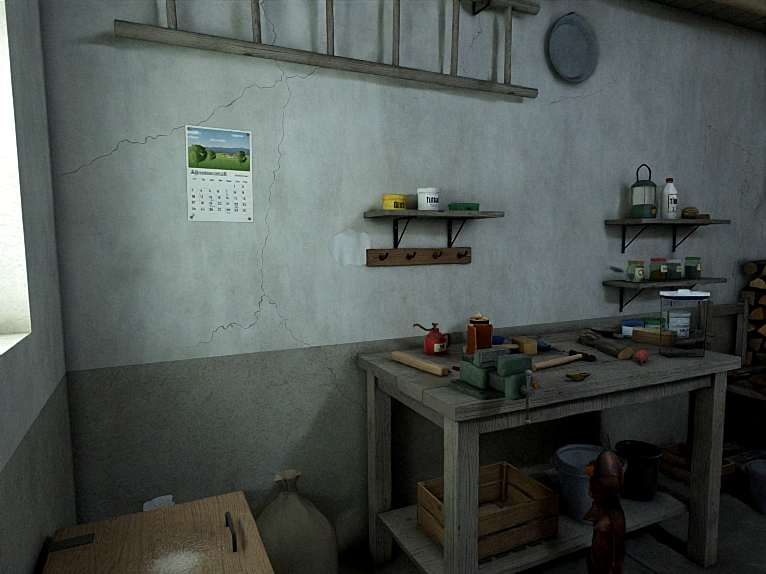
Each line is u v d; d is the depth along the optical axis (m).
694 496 1.991
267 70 1.774
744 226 3.023
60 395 1.475
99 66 1.560
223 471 1.830
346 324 1.985
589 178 2.462
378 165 1.984
